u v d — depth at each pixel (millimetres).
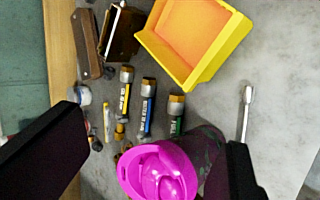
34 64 547
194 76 212
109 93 493
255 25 221
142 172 195
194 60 283
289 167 218
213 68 246
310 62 190
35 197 52
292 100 206
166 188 173
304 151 205
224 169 51
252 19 222
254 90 218
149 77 357
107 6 438
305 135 202
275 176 230
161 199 187
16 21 487
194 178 183
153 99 359
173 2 294
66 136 60
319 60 185
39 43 540
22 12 491
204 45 268
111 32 333
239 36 218
